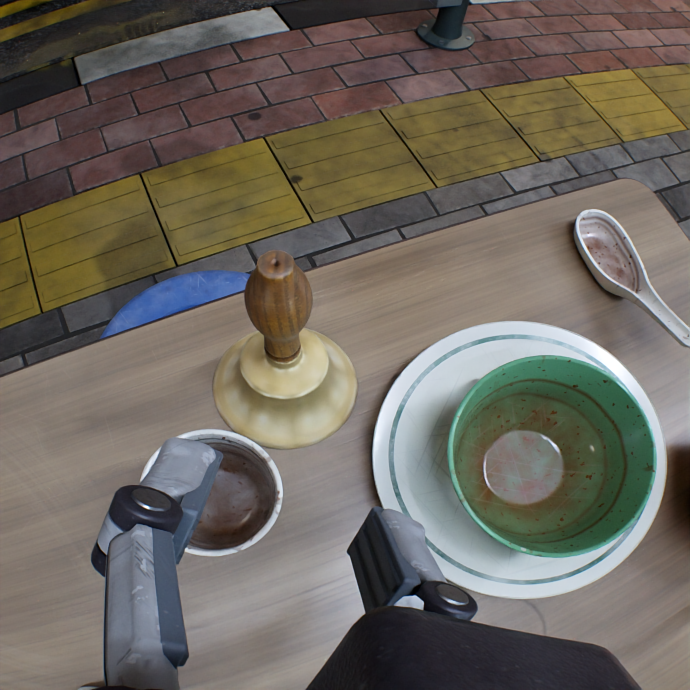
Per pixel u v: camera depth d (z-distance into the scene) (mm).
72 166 1317
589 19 1694
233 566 312
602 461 320
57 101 1402
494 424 335
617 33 1677
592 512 303
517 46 1578
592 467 323
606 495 305
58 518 315
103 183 1299
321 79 1458
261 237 1260
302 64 1481
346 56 1503
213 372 355
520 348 355
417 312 378
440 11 1465
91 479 326
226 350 361
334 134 1384
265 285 208
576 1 1739
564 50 1594
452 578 297
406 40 1550
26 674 275
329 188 1319
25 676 275
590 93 1522
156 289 698
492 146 1401
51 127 1363
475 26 1608
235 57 1483
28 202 1270
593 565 303
